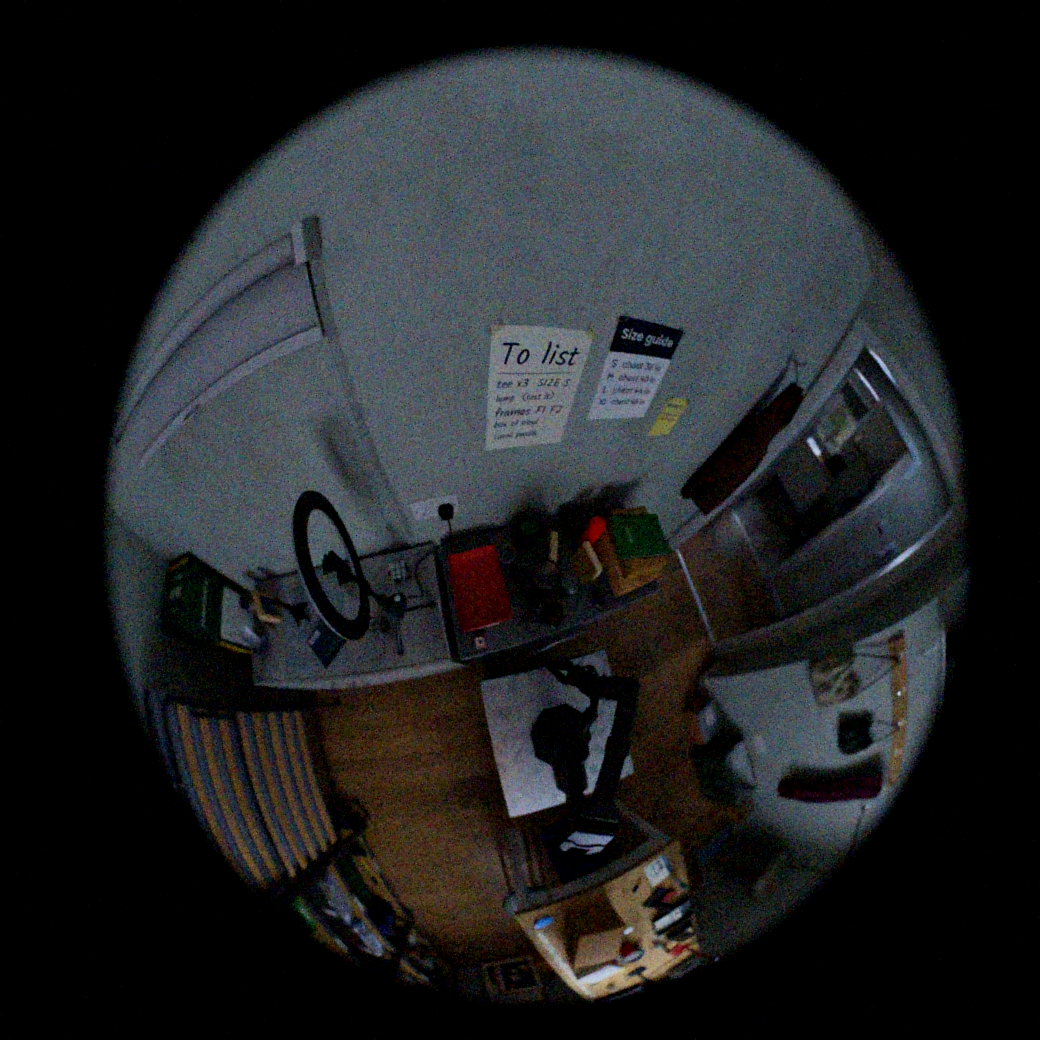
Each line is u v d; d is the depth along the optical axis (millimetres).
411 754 1082
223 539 423
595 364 500
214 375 154
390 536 785
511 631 791
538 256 287
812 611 868
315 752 894
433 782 1026
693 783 1143
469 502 785
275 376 256
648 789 1133
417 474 609
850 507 1510
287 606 575
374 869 530
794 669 796
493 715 715
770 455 1047
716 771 1001
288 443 369
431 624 756
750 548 2227
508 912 416
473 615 792
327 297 217
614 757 386
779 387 696
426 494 684
